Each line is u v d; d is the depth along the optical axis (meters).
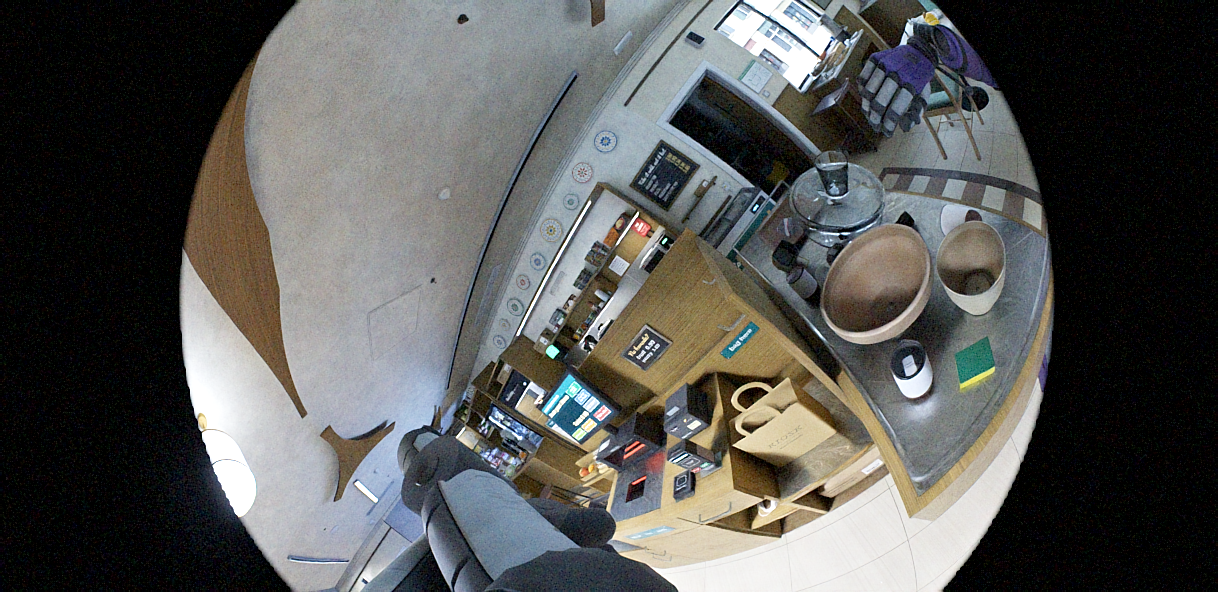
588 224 3.364
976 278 0.154
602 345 1.228
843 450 0.548
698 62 2.272
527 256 3.722
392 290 1.559
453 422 5.729
